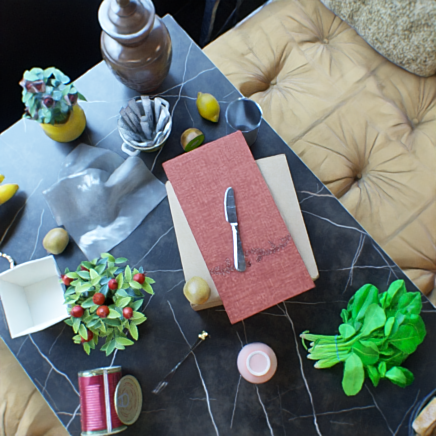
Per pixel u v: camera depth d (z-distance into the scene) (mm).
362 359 982
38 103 1009
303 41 1530
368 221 1376
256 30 1517
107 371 973
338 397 1037
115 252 1106
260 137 1166
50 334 1067
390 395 1037
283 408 1032
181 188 1020
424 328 1035
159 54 1035
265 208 1003
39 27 1516
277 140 1164
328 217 1122
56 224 1121
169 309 1078
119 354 1058
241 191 1013
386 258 1101
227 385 1043
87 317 913
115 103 1186
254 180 1017
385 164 1431
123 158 1155
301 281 969
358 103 1462
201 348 1060
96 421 949
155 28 1032
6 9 1374
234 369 1050
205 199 1013
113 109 1183
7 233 1117
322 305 1079
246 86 1488
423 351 1057
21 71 1602
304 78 1503
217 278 977
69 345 1062
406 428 1023
